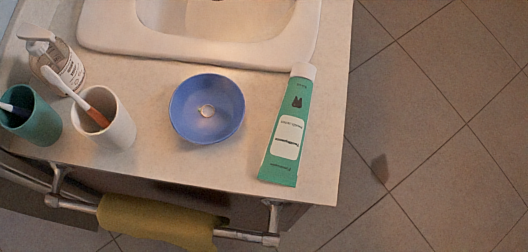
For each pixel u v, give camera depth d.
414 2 1.721
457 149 1.533
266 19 0.851
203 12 0.856
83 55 0.667
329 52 0.675
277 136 0.611
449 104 1.586
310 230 1.440
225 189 0.609
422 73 1.621
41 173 0.745
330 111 0.646
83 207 0.685
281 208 0.693
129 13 0.677
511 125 1.568
